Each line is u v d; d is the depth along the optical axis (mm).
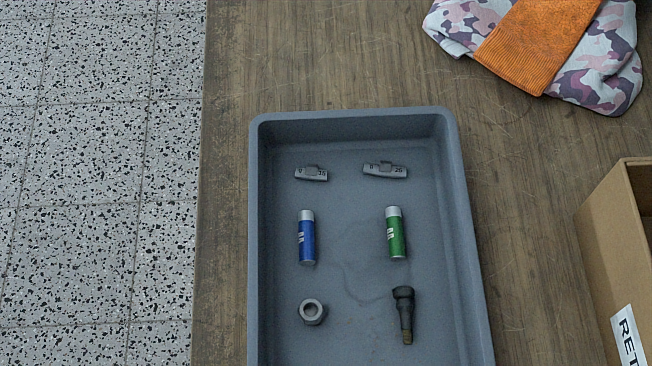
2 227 1558
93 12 1856
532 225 594
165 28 1827
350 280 567
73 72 1762
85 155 1645
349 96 660
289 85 667
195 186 1602
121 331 1442
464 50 668
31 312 1464
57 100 1721
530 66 643
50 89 1738
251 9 713
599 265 542
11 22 1843
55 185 1608
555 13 659
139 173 1620
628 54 642
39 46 1803
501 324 553
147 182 1609
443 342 542
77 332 1442
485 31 663
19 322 1454
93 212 1573
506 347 545
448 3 672
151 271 1504
